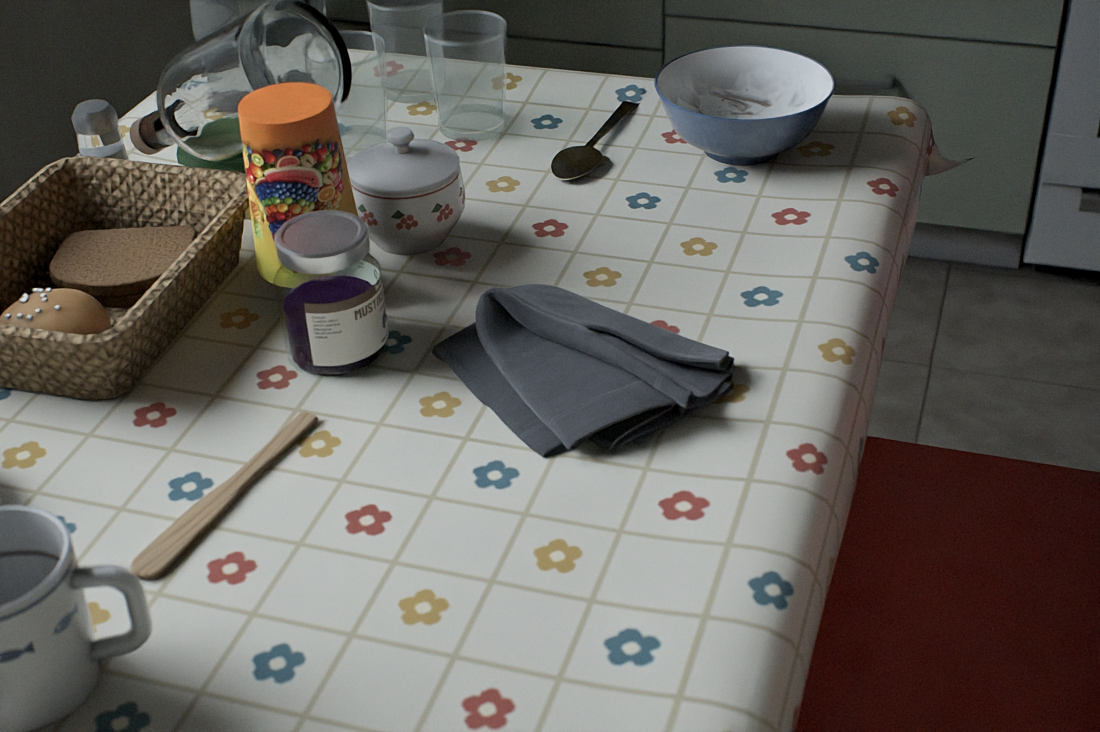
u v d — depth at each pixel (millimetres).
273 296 1095
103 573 740
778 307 1052
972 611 1207
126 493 913
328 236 975
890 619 1203
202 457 940
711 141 1197
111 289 1068
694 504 882
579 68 2445
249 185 1030
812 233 1134
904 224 1166
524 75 1385
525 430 944
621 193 1204
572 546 859
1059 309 2377
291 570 851
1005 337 2319
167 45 2138
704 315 1053
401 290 1095
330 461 932
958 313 2379
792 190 1196
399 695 770
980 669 1155
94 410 986
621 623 805
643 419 936
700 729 736
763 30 2310
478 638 801
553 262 1120
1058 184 2308
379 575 845
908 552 1267
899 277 1140
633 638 795
